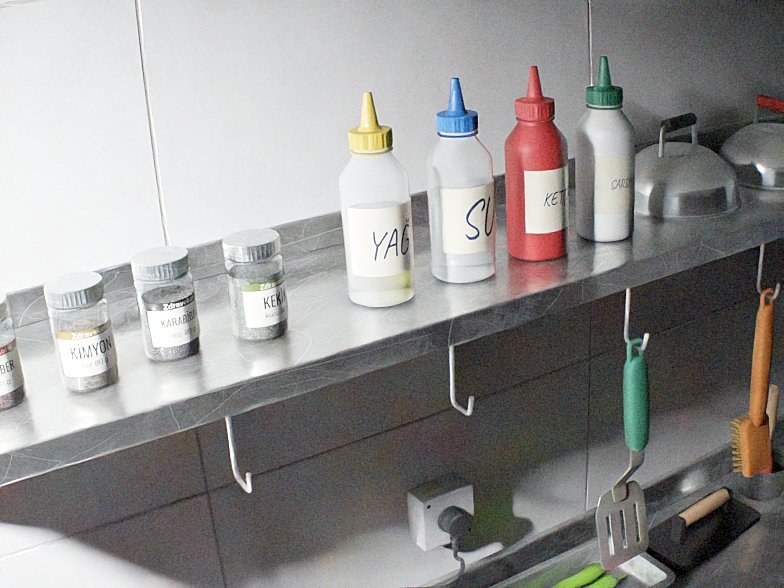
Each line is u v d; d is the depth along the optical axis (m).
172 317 0.885
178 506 1.179
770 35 1.477
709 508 1.538
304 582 1.316
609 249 1.105
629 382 1.174
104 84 0.985
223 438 1.184
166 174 1.050
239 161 1.090
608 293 1.058
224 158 1.079
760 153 1.286
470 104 1.224
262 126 1.091
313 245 1.159
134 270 0.878
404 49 1.153
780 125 1.340
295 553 1.293
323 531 1.306
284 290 0.931
